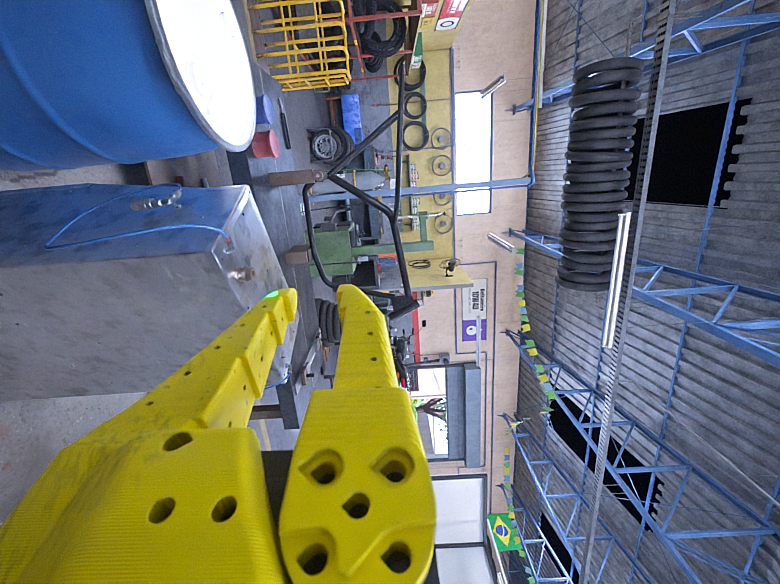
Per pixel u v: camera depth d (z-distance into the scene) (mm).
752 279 3789
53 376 838
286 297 113
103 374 837
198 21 744
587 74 3337
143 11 604
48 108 676
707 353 4396
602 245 3661
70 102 670
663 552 5451
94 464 57
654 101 3006
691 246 4391
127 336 734
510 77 7036
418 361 9148
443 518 3293
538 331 8078
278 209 1632
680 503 5021
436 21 5566
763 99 3522
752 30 3446
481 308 8638
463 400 9496
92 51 618
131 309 674
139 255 584
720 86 3878
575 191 3656
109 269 599
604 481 6556
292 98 4316
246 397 90
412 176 7486
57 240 641
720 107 3888
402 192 3540
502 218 7935
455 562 3236
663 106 4508
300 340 1833
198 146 831
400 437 51
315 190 3507
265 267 803
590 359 6524
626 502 6079
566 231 3894
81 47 614
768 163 3526
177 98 690
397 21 4605
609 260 3753
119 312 679
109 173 1385
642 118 4850
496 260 8250
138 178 1545
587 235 3682
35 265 590
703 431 4542
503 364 9140
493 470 10280
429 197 7810
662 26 2868
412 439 50
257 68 1491
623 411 5719
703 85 4034
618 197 3513
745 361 3958
